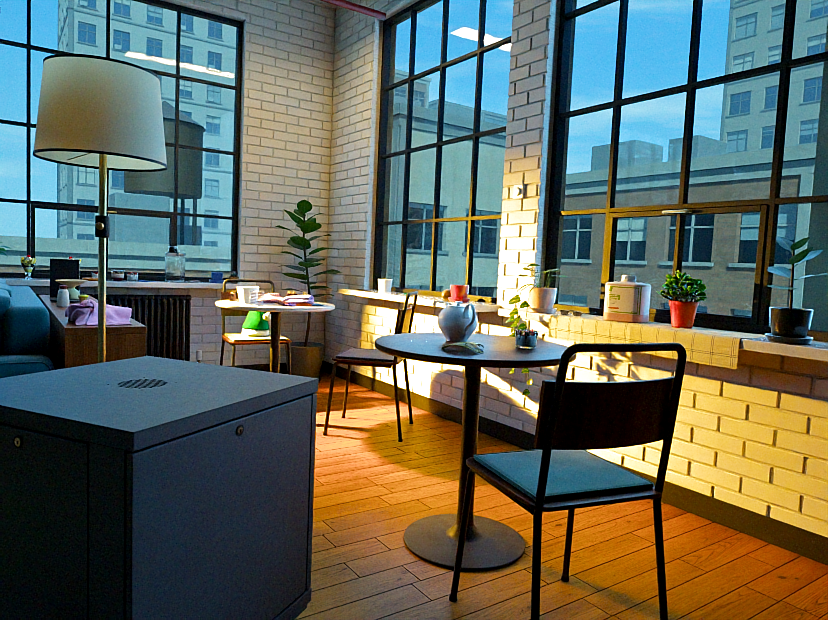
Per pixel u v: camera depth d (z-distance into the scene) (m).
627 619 1.790
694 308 2.546
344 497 2.625
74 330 2.312
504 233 3.590
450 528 2.269
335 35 5.365
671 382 1.545
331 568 2.013
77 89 1.742
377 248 4.965
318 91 5.336
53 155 1.967
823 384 2.202
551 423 1.414
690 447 2.631
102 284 1.948
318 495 2.633
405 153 4.613
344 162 5.254
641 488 1.596
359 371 5.042
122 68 1.791
